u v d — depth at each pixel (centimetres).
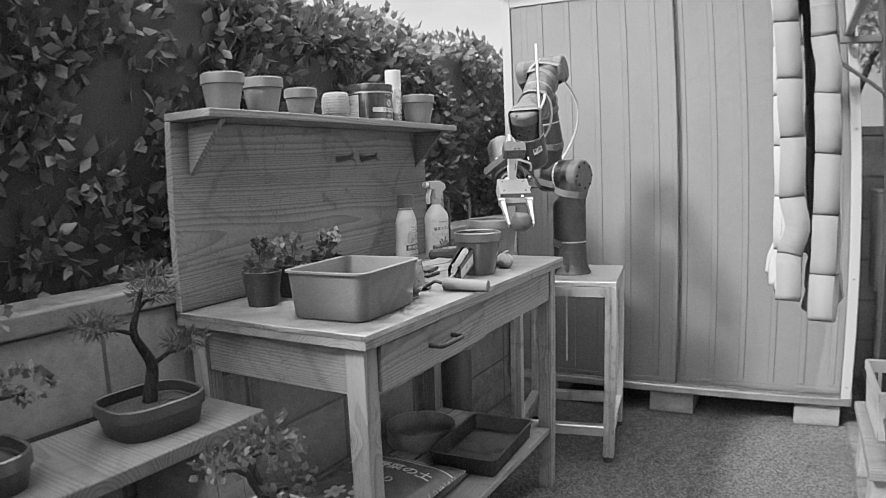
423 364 142.1
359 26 229.9
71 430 120.1
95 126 146.5
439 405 241.2
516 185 206.7
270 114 150.3
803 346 255.1
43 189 135.3
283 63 203.2
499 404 306.1
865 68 584.2
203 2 174.0
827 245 130.9
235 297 159.4
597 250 290.6
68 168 140.7
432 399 239.0
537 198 301.5
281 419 111.7
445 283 163.0
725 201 265.3
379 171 212.8
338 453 200.8
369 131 207.4
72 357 123.3
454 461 187.7
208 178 151.0
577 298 297.5
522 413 247.4
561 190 247.8
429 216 221.3
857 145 235.1
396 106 207.6
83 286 138.9
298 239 163.6
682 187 272.8
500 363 307.1
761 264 260.8
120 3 147.6
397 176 222.1
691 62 265.5
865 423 198.6
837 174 128.6
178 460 114.0
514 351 244.8
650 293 281.5
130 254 156.5
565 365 303.4
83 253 144.8
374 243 211.2
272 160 169.8
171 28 164.6
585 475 228.9
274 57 199.5
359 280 129.2
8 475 89.9
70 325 110.2
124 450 111.7
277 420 116.6
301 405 185.6
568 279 239.9
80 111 142.7
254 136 163.8
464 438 211.2
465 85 311.9
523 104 213.1
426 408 240.6
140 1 155.4
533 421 225.0
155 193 162.8
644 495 211.0
